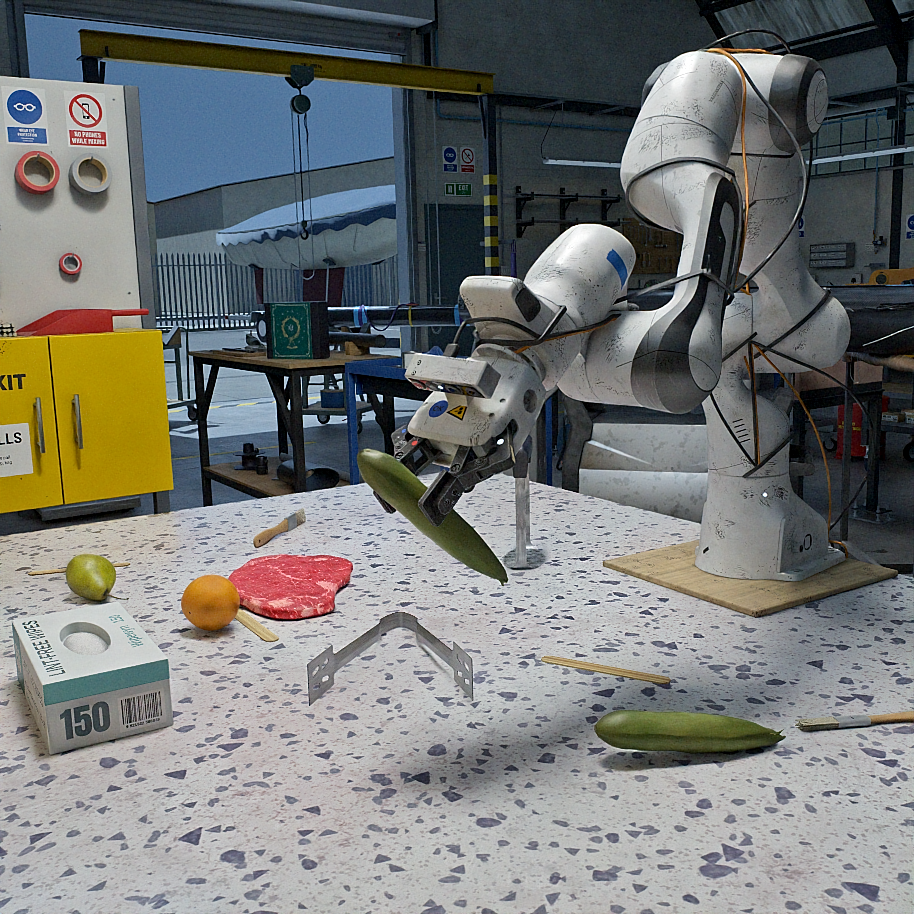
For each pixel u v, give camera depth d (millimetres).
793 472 2754
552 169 12588
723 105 1063
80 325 2600
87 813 824
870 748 898
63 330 2578
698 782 847
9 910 696
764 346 1329
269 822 803
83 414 2602
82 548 1679
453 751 916
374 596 1378
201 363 5229
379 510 1899
